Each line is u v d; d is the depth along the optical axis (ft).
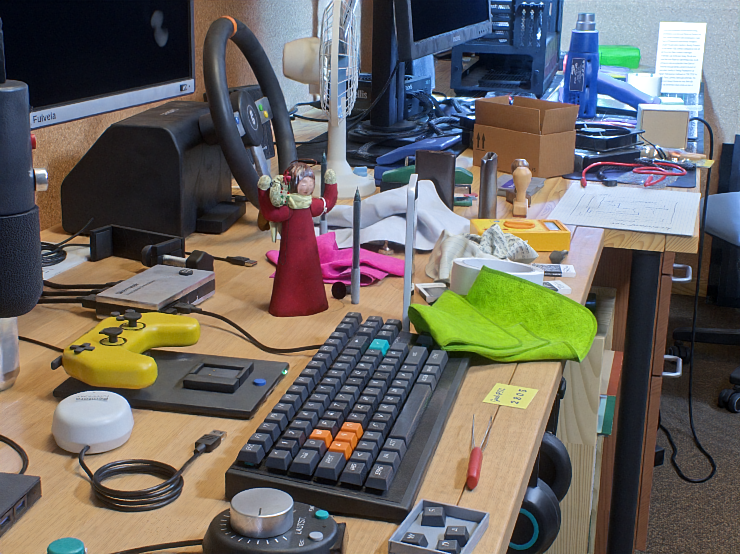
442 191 5.594
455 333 3.725
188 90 4.259
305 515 2.657
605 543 7.192
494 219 5.333
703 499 8.260
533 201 6.117
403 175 5.956
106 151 5.100
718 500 8.252
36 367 3.706
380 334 3.749
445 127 7.757
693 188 6.512
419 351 3.639
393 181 5.967
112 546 2.664
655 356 6.801
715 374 10.591
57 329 4.051
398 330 3.855
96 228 5.208
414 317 3.804
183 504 2.861
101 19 3.734
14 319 3.488
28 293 2.534
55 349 3.851
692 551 7.567
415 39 6.693
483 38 9.593
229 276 4.700
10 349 3.483
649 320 5.712
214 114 4.899
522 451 3.194
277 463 2.859
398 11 6.510
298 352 3.887
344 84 6.107
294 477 2.861
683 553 7.539
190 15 4.210
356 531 2.753
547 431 4.727
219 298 4.423
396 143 7.372
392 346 3.661
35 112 3.476
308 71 5.975
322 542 2.549
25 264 2.514
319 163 6.905
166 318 3.725
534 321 4.074
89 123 5.738
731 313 12.294
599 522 7.165
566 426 6.061
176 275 4.354
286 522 2.574
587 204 6.057
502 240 4.789
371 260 4.691
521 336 3.998
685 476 8.546
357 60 5.979
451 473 3.055
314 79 6.012
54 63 3.544
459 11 7.613
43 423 3.299
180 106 5.571
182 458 3.104
